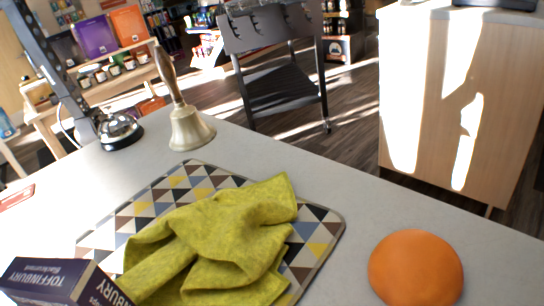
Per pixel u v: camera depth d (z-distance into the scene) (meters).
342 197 0.297
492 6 0.867
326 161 0.353
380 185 0.300
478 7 0.917
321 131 2.167
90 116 0.603
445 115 1.137
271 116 2.553
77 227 0.339
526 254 0.198
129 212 0.339
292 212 0.276
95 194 0.394
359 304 0.202
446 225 0.241
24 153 3.101
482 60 0.926
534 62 0.800
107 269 0.269
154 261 0.240
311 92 2.073
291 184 0.330
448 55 1.007
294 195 0.296
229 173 0.366
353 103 2.449
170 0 7.537
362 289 0.211
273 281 0.221
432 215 0.253
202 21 3.743
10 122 1.697
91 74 1.938
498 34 0.845
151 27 4.943
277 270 0.236
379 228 0.255
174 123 0.439
